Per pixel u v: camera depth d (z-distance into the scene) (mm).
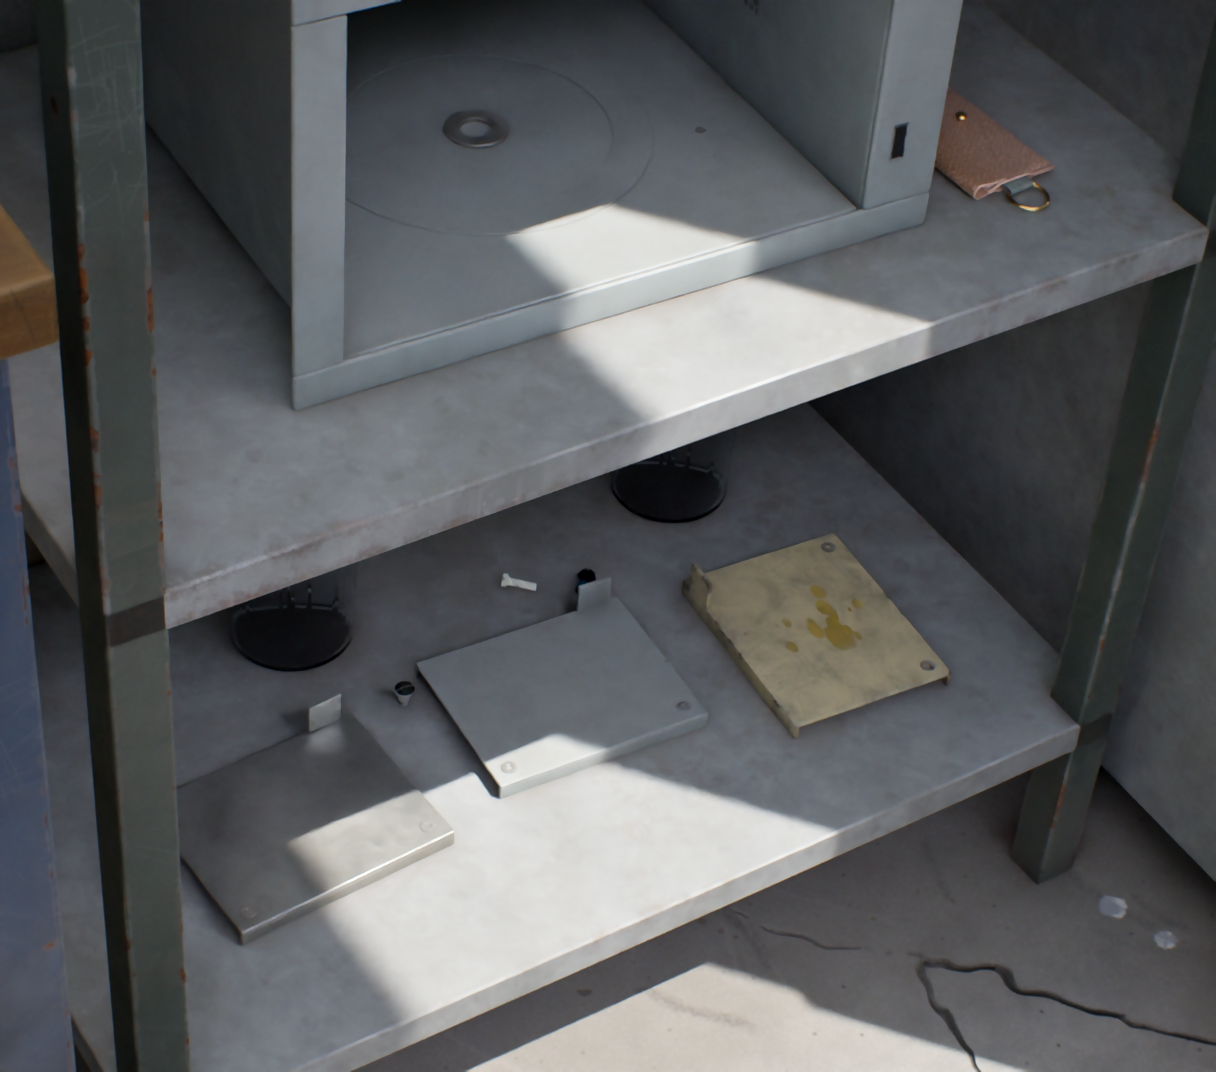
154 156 1548
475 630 1862
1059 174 1597
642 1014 1835
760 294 1492
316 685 1814
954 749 1811
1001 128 1614
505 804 1748
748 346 1458
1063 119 1640
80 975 1625
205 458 1363
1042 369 1861
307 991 1629
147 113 1533
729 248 1484
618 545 1934
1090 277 1535
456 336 1418
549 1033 1818
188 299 1455
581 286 1450
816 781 1781
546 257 1466
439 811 1740
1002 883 1941
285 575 1329
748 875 1723
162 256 1481
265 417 1389
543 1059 1802
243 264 1480
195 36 1429
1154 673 1859
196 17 1420
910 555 1947
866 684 1832
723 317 1475
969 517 1992
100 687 1323
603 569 1915
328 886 1673
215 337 1433
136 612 1289
